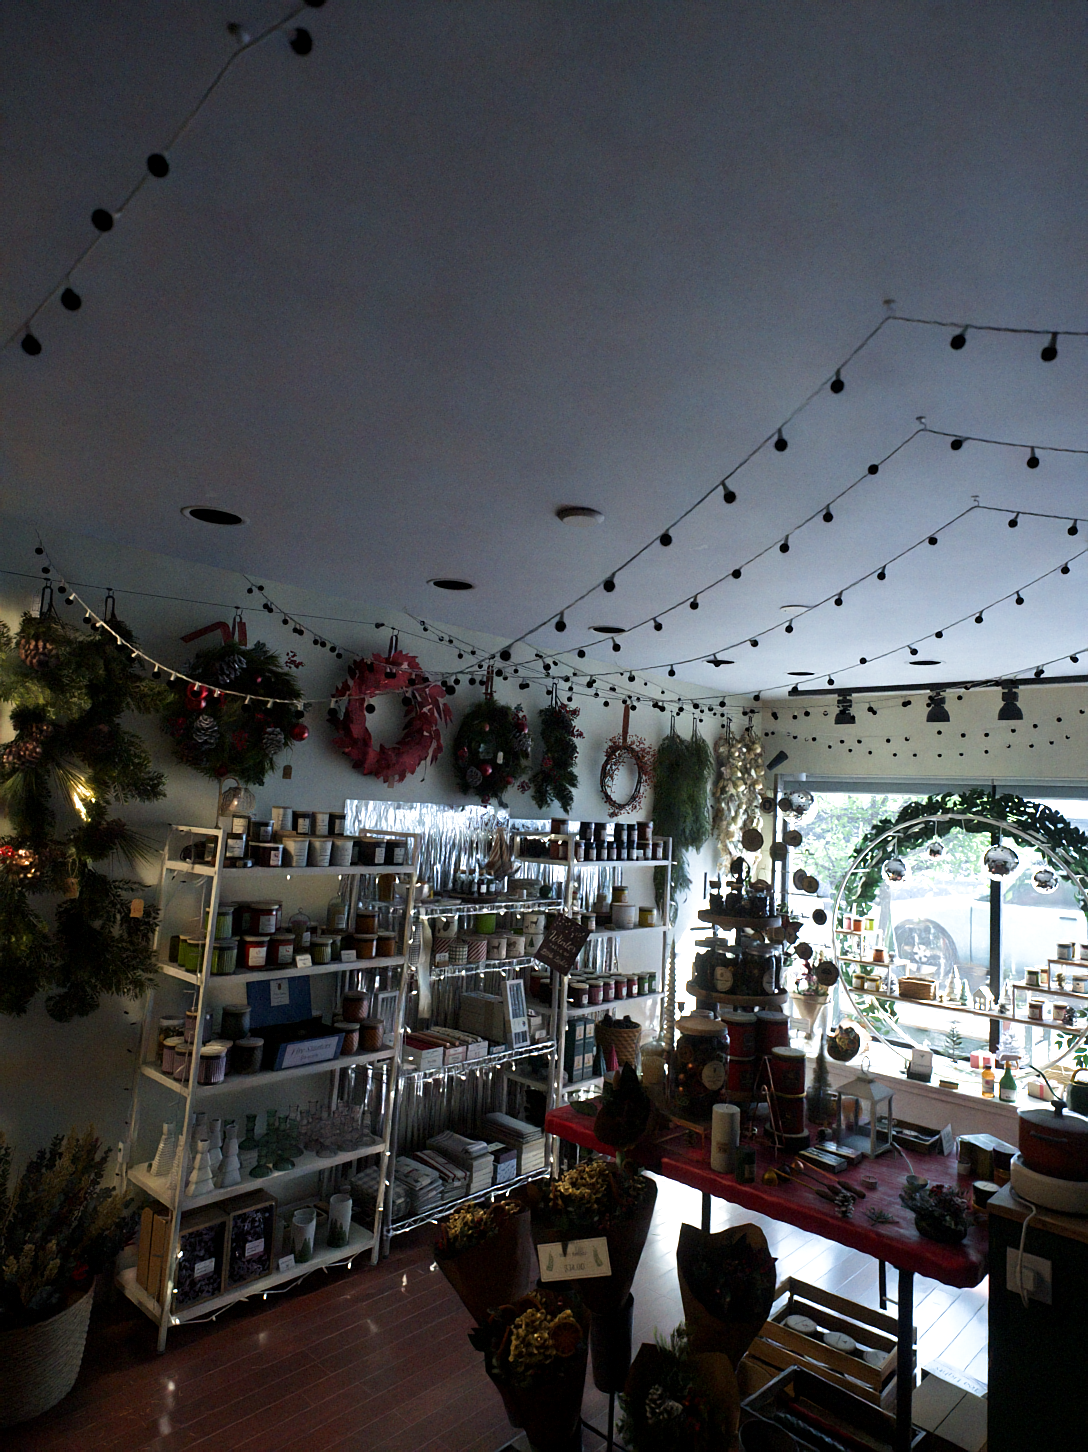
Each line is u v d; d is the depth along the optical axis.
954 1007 4.706
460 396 1.774
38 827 2.708
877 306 1.392
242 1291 2.816
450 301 1.440
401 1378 2.576
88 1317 2.513
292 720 3.314
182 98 1.045
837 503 2.261
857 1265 3.372
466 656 4.121
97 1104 2.892
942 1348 2.863
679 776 5.183
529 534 2.651
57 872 2.645
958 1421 2.242
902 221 1.193
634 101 1.015
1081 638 3.669
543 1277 2.104
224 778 2.849
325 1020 3.525
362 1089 3.645
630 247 1.278
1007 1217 1.886
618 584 3.182
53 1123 2.795
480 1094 4.122
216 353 1.651
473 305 1.448
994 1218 1.911
